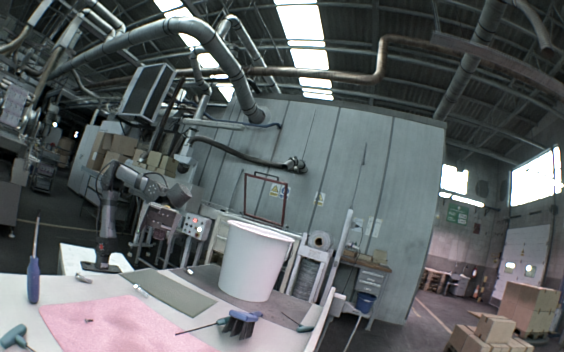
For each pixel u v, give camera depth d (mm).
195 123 3782
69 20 6093
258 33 6180
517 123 4770
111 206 810
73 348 236
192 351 400
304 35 5774
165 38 7232
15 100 1640
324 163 3996
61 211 3208
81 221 3292
